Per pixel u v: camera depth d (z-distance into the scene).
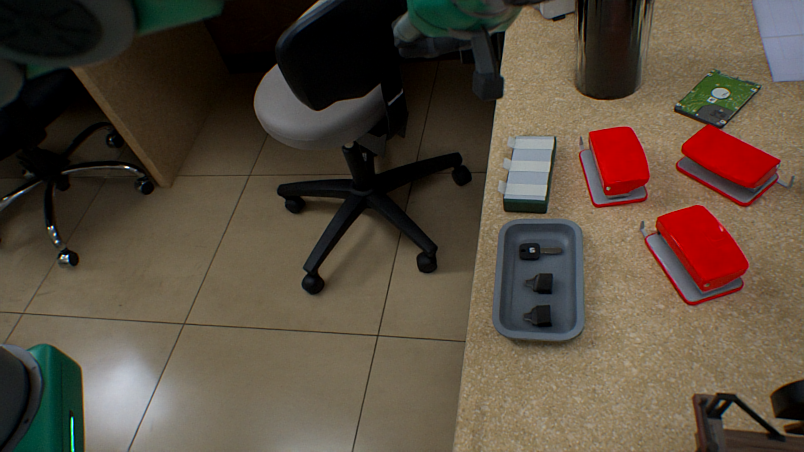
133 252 2.039
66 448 0.666
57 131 2.592
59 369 0.724
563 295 0.712
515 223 0.769
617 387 0.635
